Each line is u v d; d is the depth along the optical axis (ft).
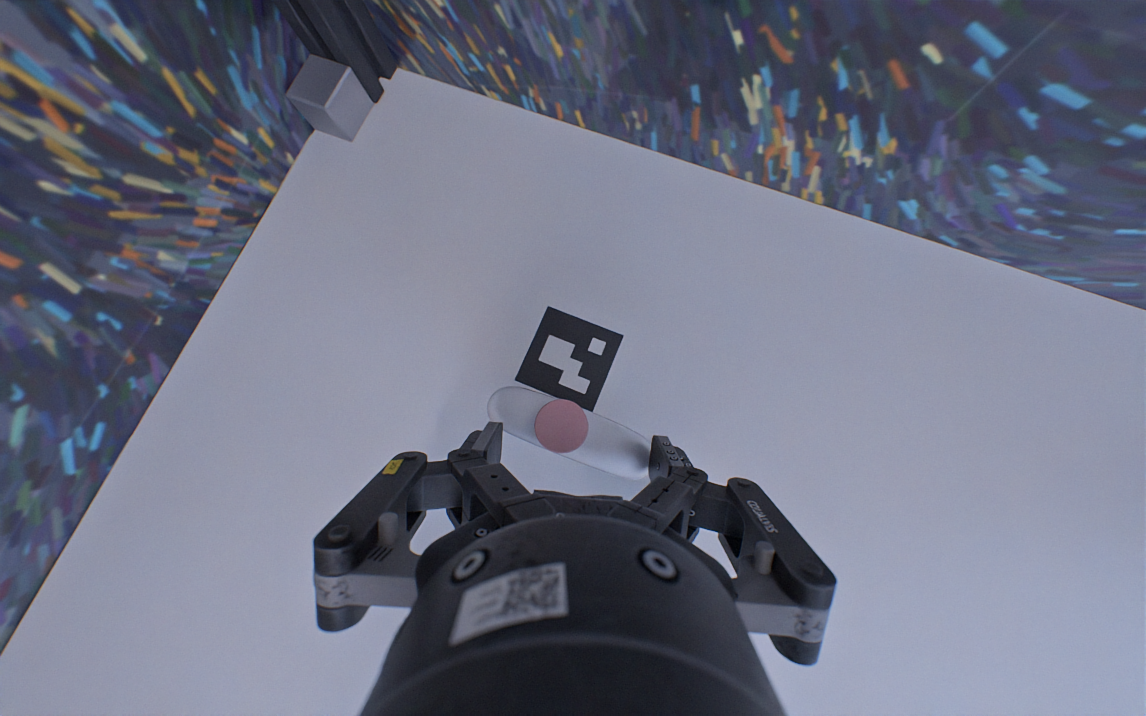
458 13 0.928
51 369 0.803
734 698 0.175
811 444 0.927
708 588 0.249
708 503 0.520
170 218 0.897
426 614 0.230
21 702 0.873
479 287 1.028
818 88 0.780
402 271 1.044
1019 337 0.961
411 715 0.165
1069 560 0.864
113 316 0.865
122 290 0.863
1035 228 0.879
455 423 0.962
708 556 0.382
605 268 1.028
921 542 0.880
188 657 0.880
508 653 0.176
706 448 0.933
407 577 0.351
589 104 1.028
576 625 0.186
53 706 0.870
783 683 0.836
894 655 0.839
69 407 0.851
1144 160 0.687
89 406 0.883
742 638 0.229
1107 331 0.957
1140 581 0.852
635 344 0.986
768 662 0.844
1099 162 0.715
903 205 0.952
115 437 0.952
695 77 0.854
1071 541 0.871
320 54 1.036
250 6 0.893
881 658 0.839
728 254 1.025
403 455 0.504
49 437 0.838
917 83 0.709
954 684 0.826
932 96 0.718
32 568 0.893
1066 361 0.946
